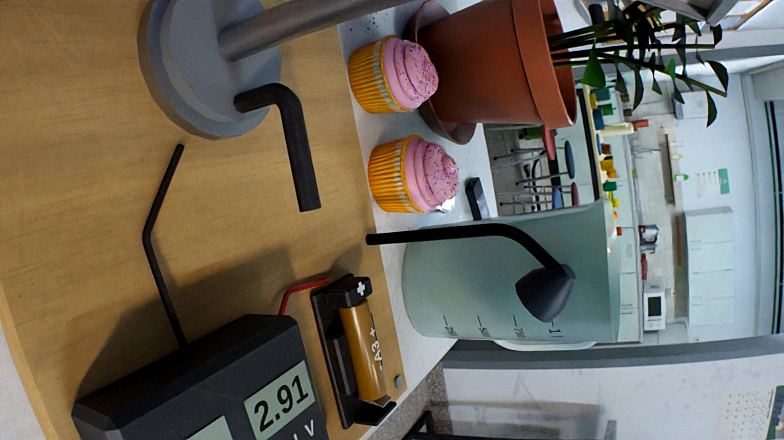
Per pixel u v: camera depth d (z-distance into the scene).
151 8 0.198
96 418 0.145
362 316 0.301
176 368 0.182
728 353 1.686
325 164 0.320
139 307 0.194
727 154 4.812
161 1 0.203
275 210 0.276
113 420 0.143
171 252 0.213
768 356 1.599
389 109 0.386
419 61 0.363
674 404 1.836
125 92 0.195
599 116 3.225
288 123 0.219
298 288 0.280
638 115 5.236
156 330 0.200
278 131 0.284
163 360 0.193
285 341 0.220
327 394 0.298
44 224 0.159
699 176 5.031
